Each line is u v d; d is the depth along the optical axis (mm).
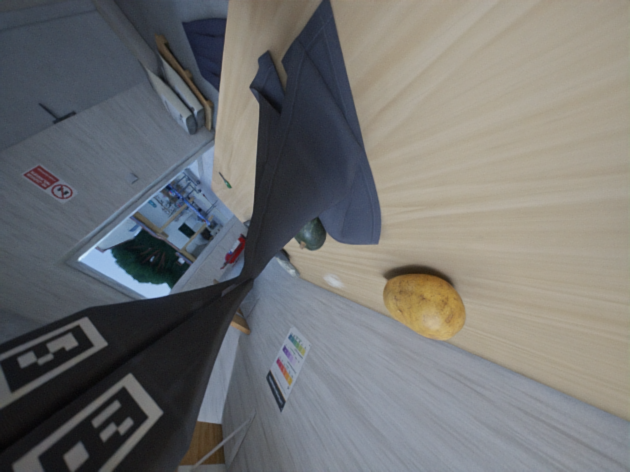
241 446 448
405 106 93
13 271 1008
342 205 183
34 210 1066
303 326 594
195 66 1307
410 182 125
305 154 140
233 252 1861
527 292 126
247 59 132
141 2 1132
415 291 167
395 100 94
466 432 225
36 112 1130
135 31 1403
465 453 215
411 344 343
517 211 93
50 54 1160
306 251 424
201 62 1225
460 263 149
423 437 251
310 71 102
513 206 93
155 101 1534
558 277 103
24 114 1093
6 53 1025
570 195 74
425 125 94
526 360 188
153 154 1543
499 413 216
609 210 69
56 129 1123
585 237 81
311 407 397
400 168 123
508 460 190
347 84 102
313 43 97
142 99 1465
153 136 1537
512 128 72
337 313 531
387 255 217
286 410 434
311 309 622
